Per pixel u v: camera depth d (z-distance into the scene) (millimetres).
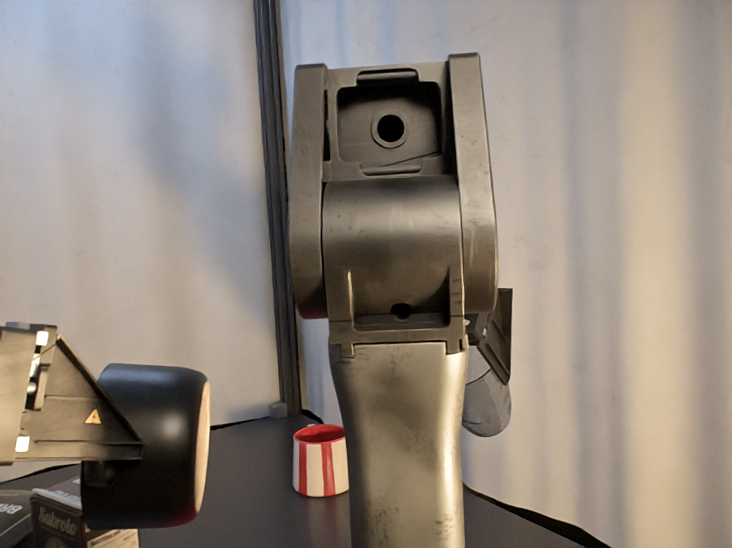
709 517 687
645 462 736
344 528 875
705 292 664
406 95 319
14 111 1092
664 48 678
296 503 958
